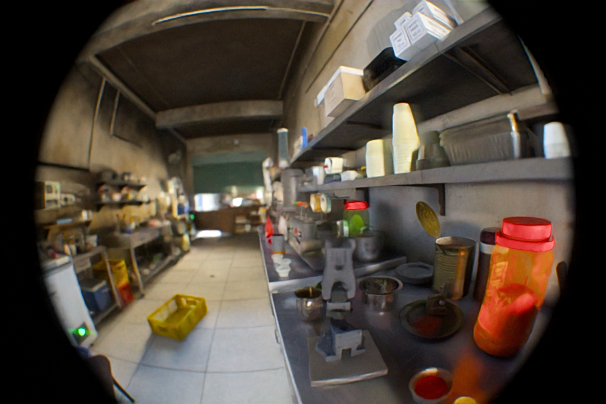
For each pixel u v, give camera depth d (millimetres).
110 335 1031
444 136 356
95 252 1268
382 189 1186
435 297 444
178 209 5072
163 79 2563
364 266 925
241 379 997
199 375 960
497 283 322
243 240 5603
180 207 5084
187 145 6345
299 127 3080
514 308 198
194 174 6427
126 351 934
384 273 810
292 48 2503
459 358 256
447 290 507
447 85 433
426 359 293
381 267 945
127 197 2495
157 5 895
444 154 397
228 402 769
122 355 867
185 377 902
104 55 1291
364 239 963
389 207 1129
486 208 521
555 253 238
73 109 1096
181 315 1722
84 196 1532
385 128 906
